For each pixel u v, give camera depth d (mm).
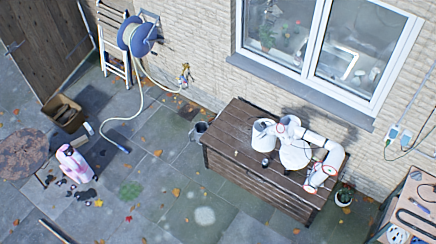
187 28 3509
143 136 4203
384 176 3338
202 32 3422
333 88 3088
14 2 3505
